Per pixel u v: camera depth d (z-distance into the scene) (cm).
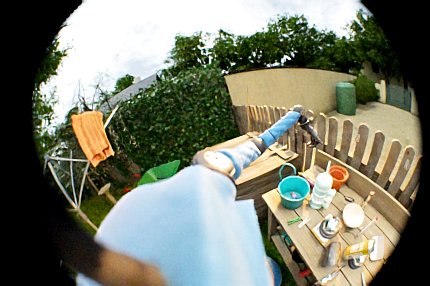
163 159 283.5
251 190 82.8
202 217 9.0
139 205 11.1
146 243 6.3
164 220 8.9
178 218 9.1
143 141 244.5
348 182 36.1
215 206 11.6
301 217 39.1
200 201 11.0
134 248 5.6
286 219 42.0
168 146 273.5
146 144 257.4
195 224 8.4
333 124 49.0
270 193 60.3
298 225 36.4
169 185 14.7
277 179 85.2
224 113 262.8
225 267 5.0
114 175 263.2
